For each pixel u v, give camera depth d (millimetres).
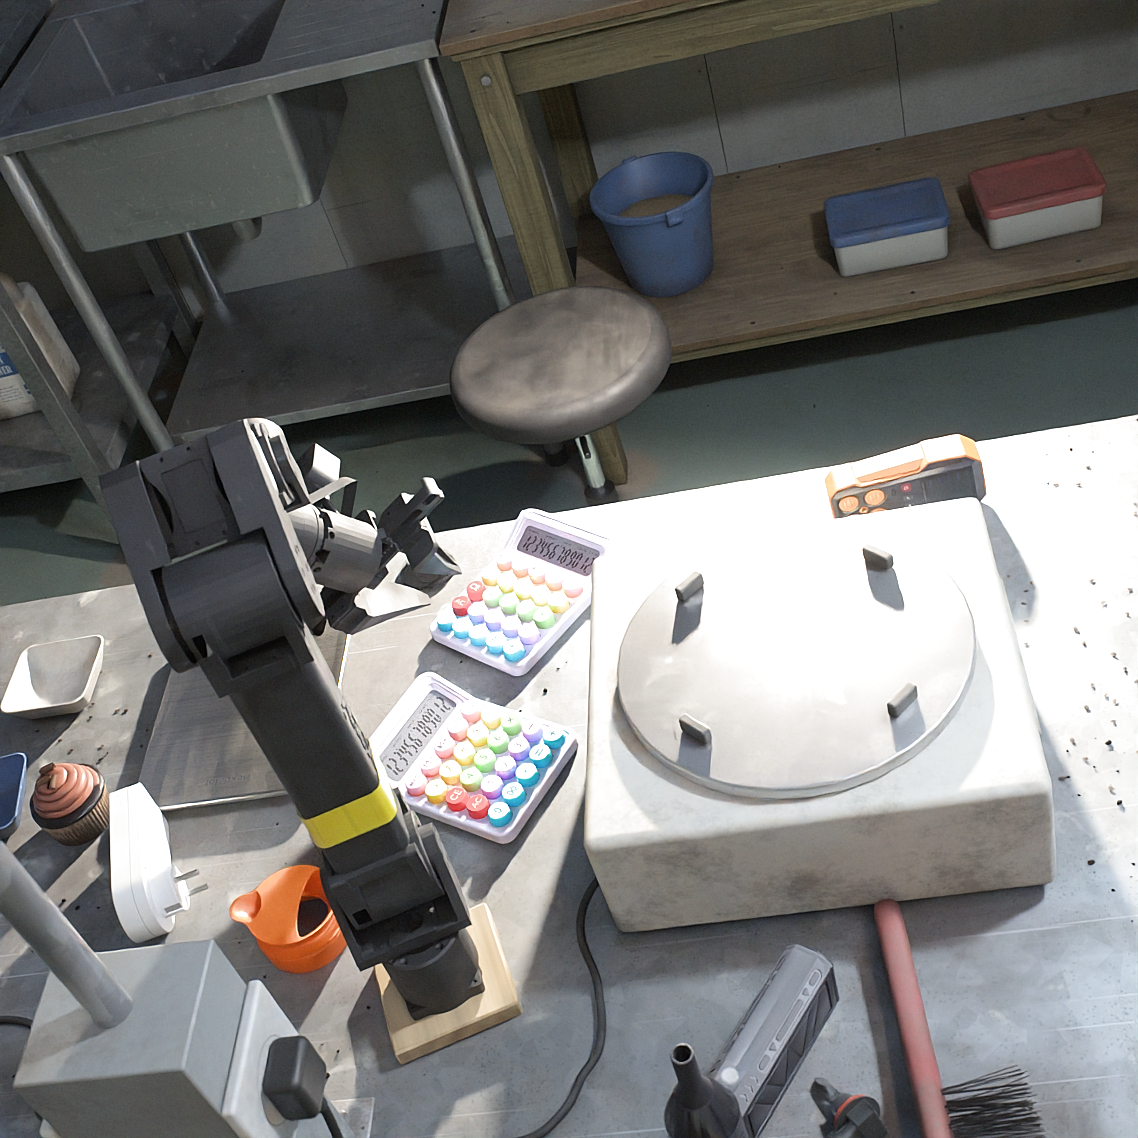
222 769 1270
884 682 1018
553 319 2266
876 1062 967
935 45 2937
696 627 1097
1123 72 2965
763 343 2705
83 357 3179
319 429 3207
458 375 2220
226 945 1159
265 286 3294
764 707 1027
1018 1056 947
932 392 2813
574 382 2137
